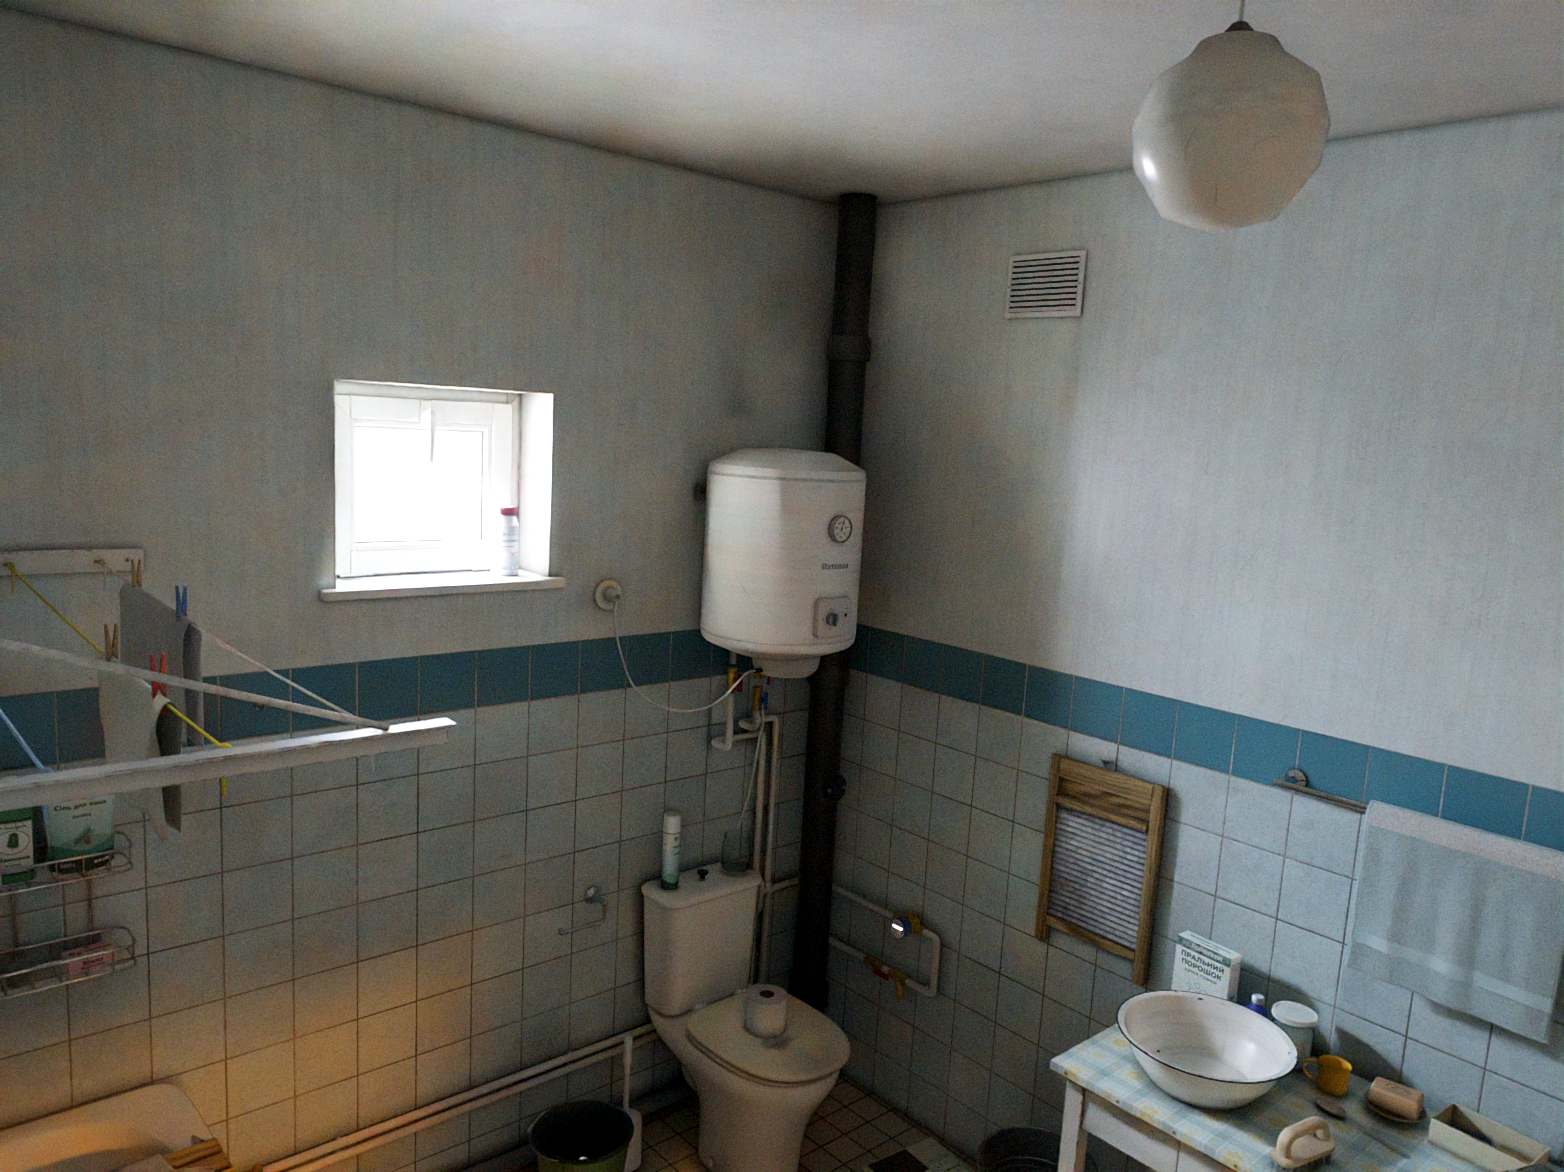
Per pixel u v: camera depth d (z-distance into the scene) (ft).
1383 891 7.635
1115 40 6.188
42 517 7.196
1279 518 8.319
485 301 8.940
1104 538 9.432
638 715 10.538
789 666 10.139
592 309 9.581
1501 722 7.311
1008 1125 10.565
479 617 9.315
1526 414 7.107
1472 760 7.451
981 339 10.269
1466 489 7.384
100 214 7.158
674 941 10.516
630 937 10.871
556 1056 10.502
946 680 10.817
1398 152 7.572
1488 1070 7.487
